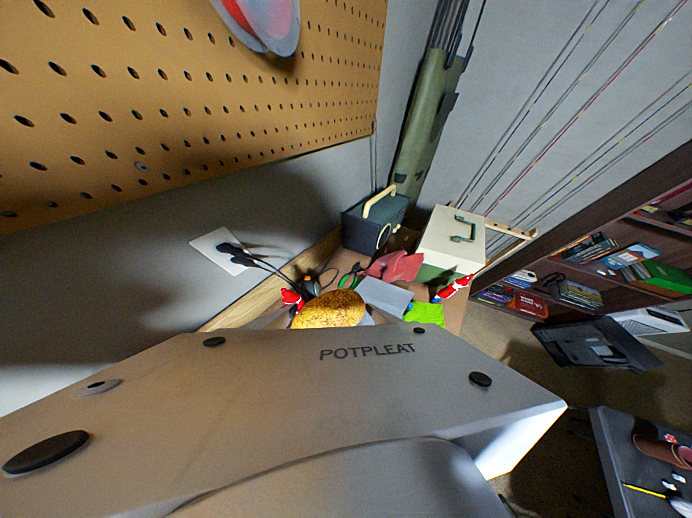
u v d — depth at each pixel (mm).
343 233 569
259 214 325
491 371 55
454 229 516
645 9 488
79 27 114
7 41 101
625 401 1372
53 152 128
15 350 174
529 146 803
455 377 51
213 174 217
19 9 99
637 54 545
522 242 1145
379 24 302
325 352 60
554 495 974
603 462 556
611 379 1468
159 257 232
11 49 103
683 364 1695
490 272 1518
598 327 1183
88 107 130
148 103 151
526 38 581
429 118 538
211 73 172
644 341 1734
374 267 587
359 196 635
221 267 317
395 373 51
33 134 120
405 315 497
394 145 654
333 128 338
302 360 54
